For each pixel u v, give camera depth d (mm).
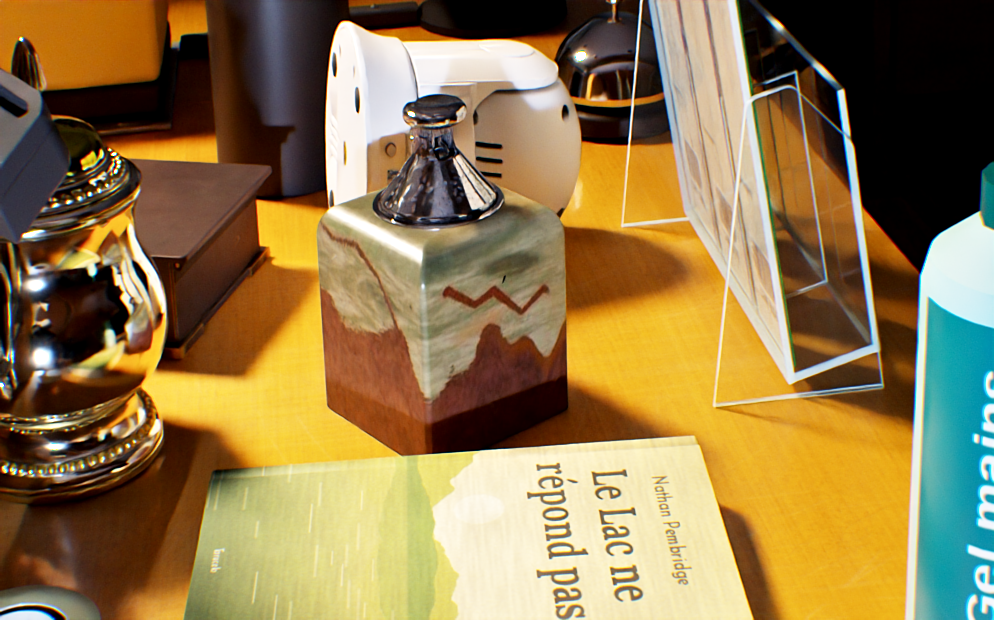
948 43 4016
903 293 817
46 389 666
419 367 682
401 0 1311
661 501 620
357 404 725
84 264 670
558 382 727
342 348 726
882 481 671
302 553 602
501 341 701
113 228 677
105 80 1076
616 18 1028
